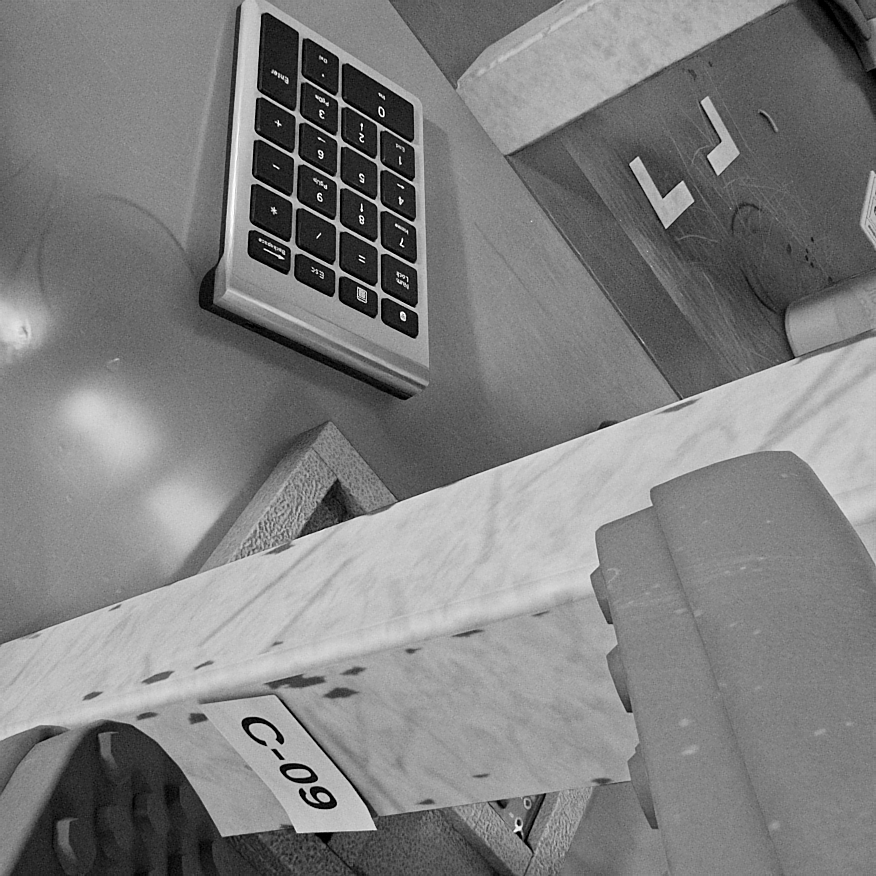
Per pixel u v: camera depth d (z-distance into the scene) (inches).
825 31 35.50
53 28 16.86
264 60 18.77
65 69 16.81
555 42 21.37
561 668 7.46
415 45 22.22
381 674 8.18
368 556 8.99
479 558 7.91
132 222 16.89
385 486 17.82
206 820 3.22
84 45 17.15
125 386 16.09
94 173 16.68
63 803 2.61
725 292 27.16
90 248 16.31
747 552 2.23
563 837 18.27
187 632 10.03
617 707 7.48
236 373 17.40
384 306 18.74
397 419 19.29
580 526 7.42
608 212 24.87
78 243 16.20
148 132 17.51
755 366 27.16
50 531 14.80
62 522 14.94
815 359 7.20
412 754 8.60
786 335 28.54
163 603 10.91
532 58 21.72
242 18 19.05
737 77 30.62
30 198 15.88
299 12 20.36
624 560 2.45
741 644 1.98
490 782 8.45
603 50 21.12
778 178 30.57
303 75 19.39
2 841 2.45
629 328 24.34
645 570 2.37
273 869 15.20
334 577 9.07
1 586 14.18
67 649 11.59
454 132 22.27
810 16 35.06
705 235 27.27
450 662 7.83
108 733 2.88
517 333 21.88
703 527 2.37
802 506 2.35
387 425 19.11
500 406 21.03
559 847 18.16
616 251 24.67
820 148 32.84
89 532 15.15
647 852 20.44
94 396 15.73
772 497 2.40
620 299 24.29
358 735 8.71
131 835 2.77
